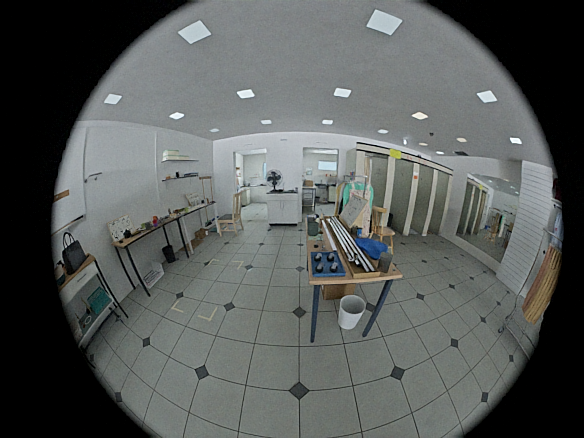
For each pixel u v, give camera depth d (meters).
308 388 0.677
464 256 2.234
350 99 1.540
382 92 1.180
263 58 0.716
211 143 3.222
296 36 0.471
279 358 0.909
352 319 1.101
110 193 0.724
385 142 3.462
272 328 1.190
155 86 0.460
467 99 0.512
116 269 0.840
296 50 0.648
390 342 0.983
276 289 1.711
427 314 1.177
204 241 2.843
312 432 0.343
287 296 1.610
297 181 3.865
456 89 0.498
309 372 0.805
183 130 1.937
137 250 1.310
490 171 1.456
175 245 2.232
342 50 0.614
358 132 3.044
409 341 0.940
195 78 0.699
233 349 0.917
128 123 0.658
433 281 1.684
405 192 3.313
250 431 0.297
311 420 0.434
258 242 2.928
